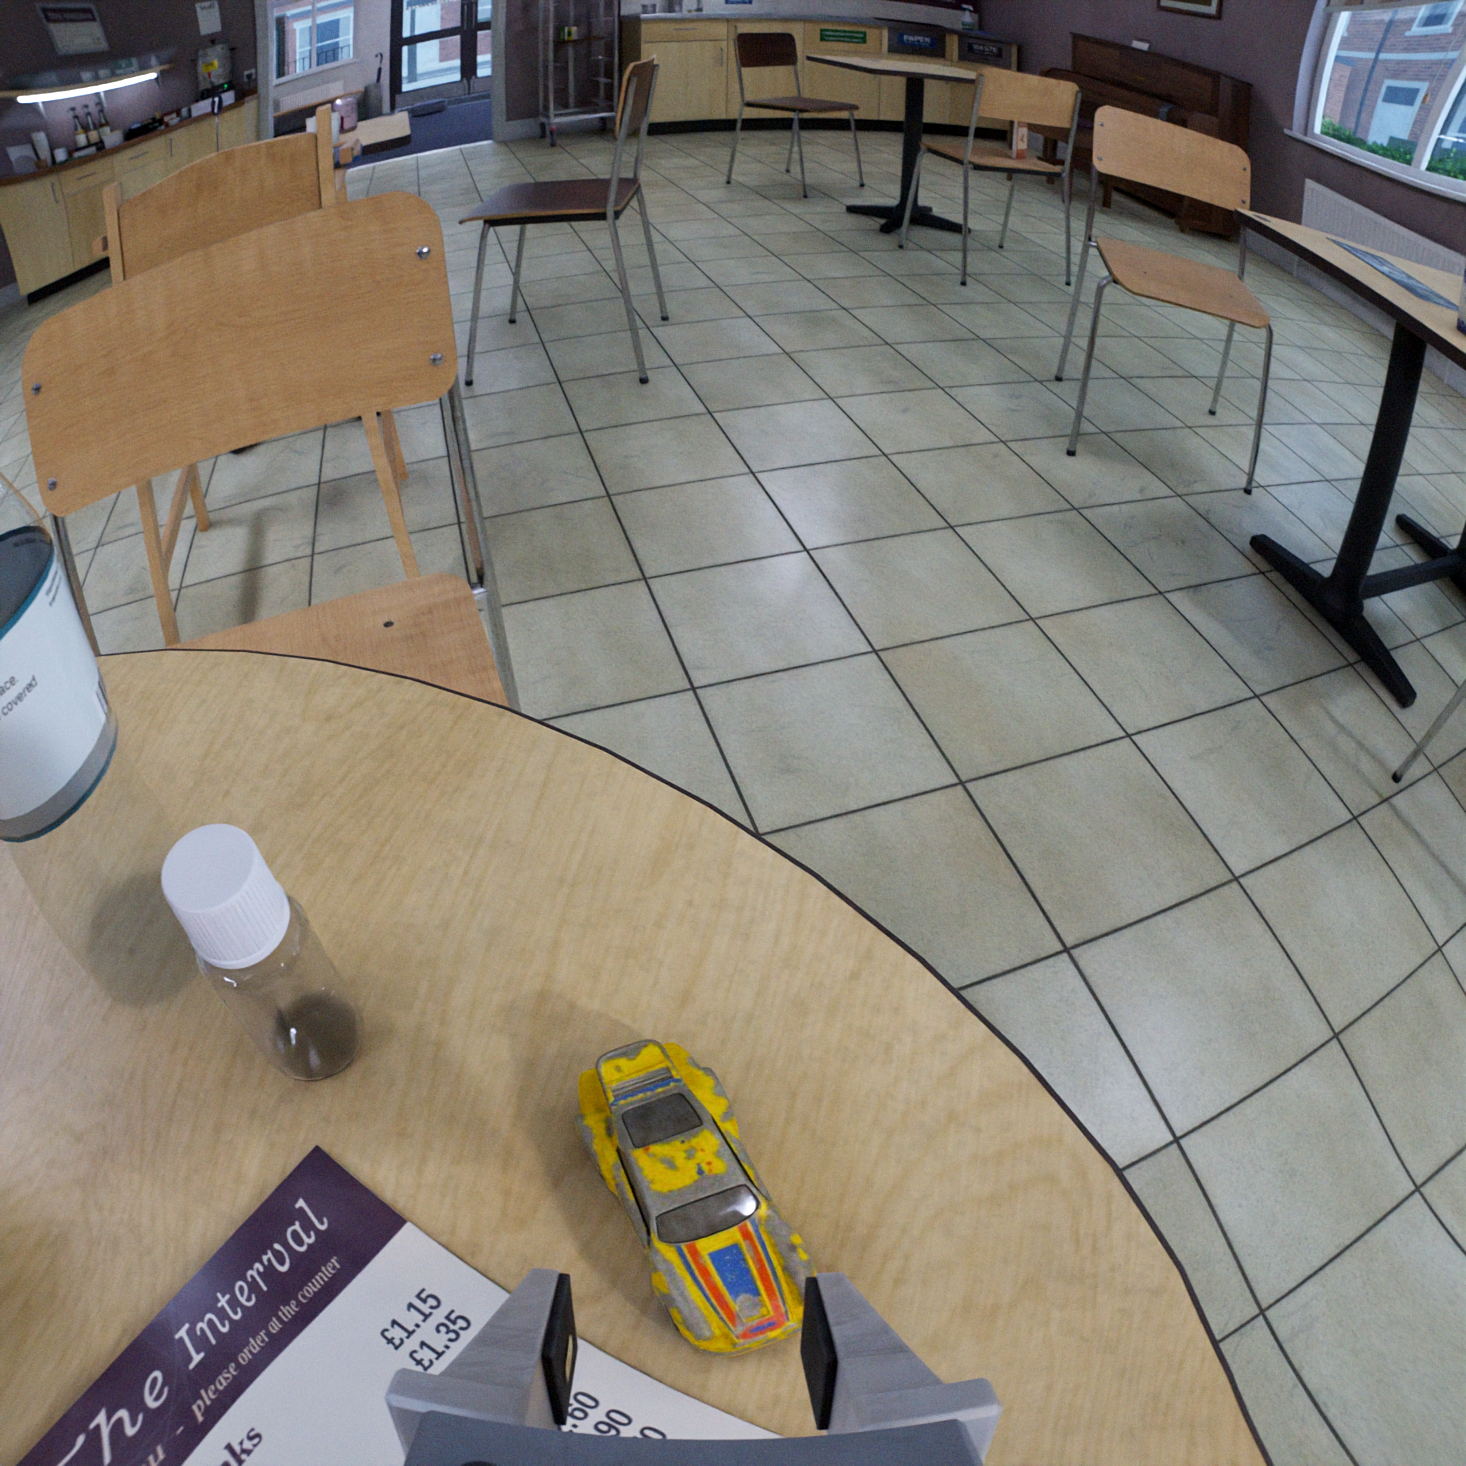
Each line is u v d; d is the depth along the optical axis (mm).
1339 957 1080
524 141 5459
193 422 736
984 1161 230
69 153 4144
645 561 1728
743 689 1478
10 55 3723
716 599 1645
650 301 2771
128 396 689
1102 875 1213
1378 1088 908
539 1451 80
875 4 5418
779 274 2986
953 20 5615
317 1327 178
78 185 3945
